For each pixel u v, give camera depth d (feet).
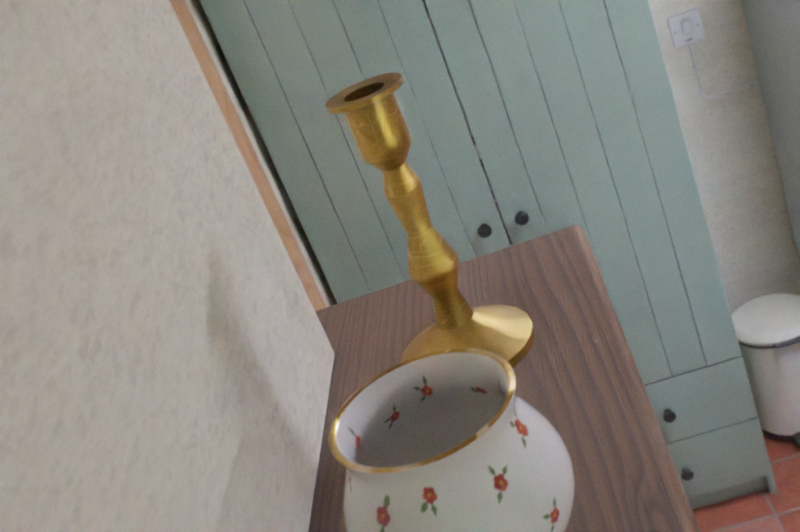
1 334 0.958
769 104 8.883
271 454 1.562
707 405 8.480
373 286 8.035
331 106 1.699
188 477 1.251
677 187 7.613
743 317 9.319
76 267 1.145
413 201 1.772
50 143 1.182
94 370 1.109
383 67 7.244
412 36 7.141
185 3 6.716
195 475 1.272
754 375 9.283
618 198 7.670
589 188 7.630
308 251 8.037
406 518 1.219
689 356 8.270
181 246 1.478
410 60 7.218
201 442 1.322
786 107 8.350
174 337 1.348
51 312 1.060
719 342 8.206
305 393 1.836
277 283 1.889
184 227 1.515
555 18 7.067
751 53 8.892
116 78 1.445
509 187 7.638
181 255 1.467
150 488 1.146
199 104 1.781
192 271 1.489
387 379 1.404
